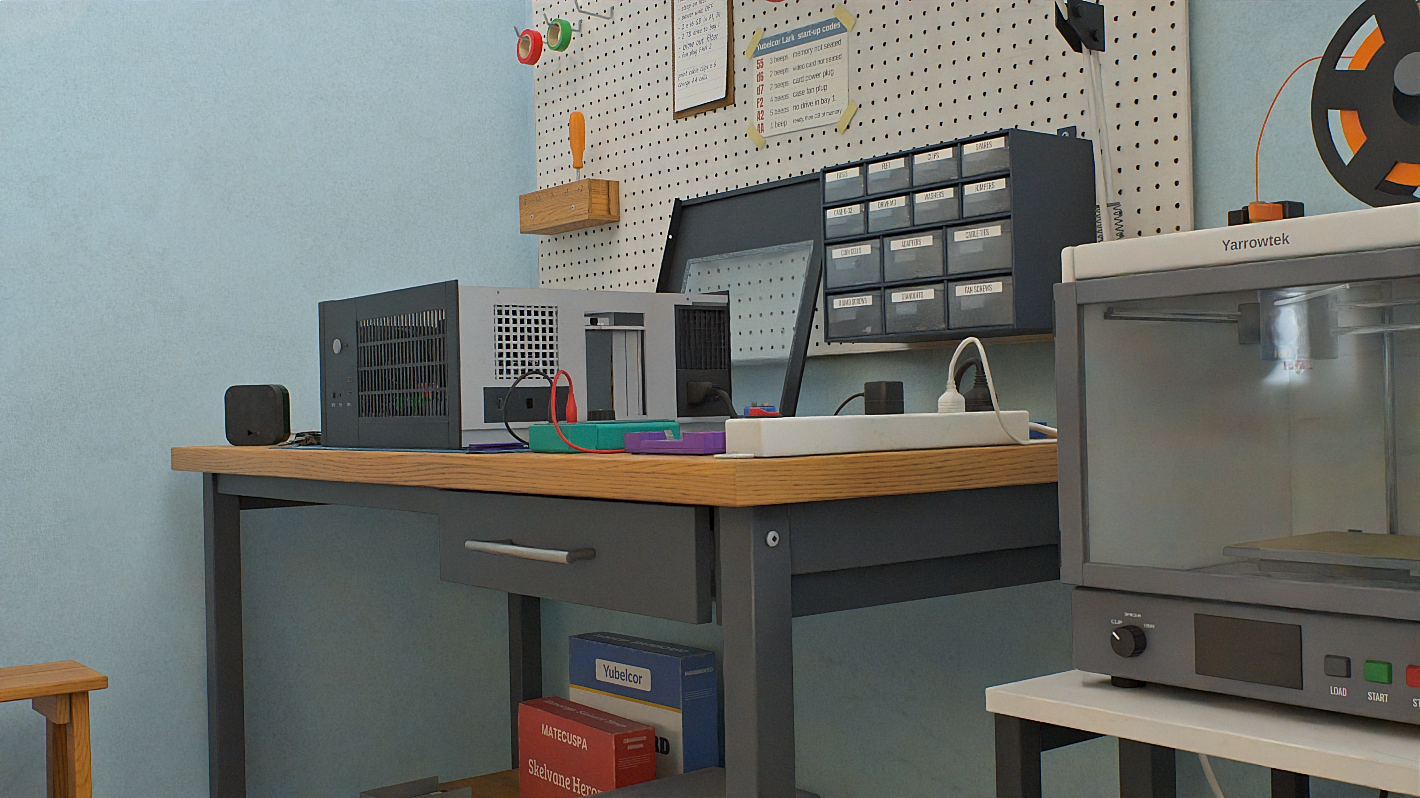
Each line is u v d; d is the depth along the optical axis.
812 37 2.108
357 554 2.567
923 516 1.376
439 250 2.676
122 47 2.335
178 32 2.390
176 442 2.376
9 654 2.216
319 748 2.517
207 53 2.419
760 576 1.241
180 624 2.375
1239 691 1.110
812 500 1.241
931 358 1.966
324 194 2.541
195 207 2.402
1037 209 1.652
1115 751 1.738
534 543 1.500
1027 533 1.468
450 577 1.648
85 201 2.296
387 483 1.706
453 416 1.678
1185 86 1.620
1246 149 1.589
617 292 1.807
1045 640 1.819
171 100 2.381
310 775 2.506
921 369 1.981
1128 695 1.188
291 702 2.488
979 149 1.665
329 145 2.548
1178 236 1.145
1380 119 1.216
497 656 2.736
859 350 2.041
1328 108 1.253
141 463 2.341
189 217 2.396
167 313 2.371
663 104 2.403
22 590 2.229
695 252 2.297
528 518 1.509
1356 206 1.491
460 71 2.709
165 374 2.367
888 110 1.989
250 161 2.460
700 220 2.309
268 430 2.264
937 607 1.964
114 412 2.317
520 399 1.719
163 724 2.355
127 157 2.336
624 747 2.058
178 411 2.379
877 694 2.059
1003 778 1.227
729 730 1.264
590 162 2.580
